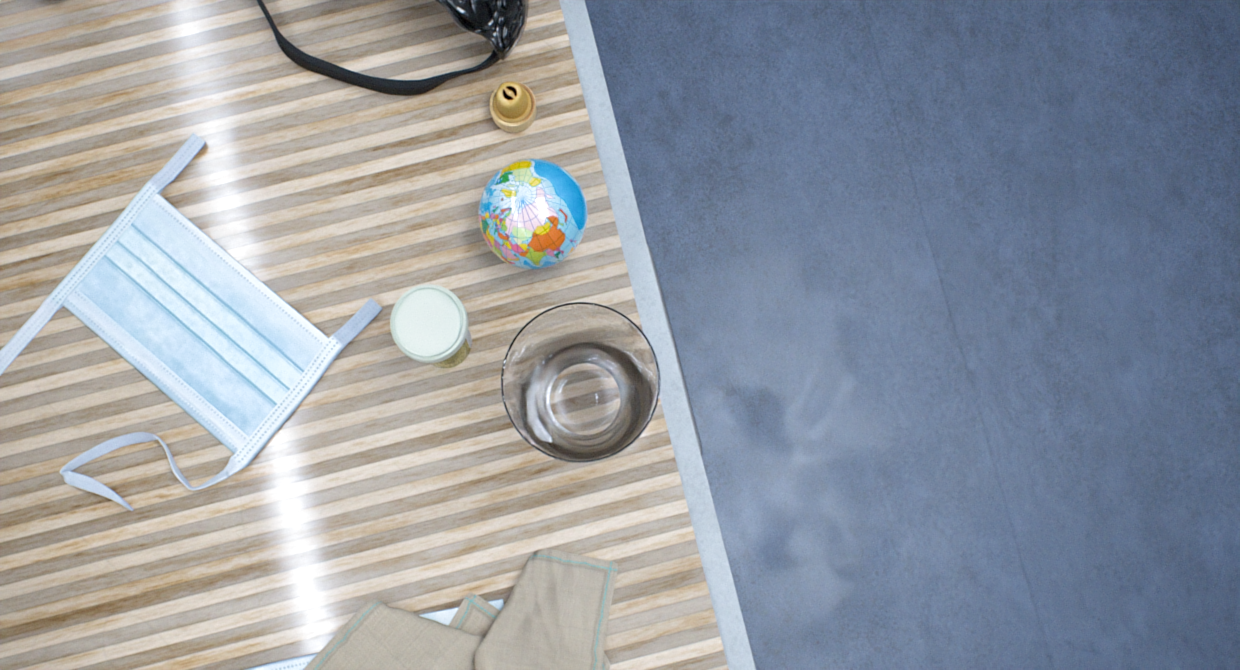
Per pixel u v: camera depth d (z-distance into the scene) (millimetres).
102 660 825
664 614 827
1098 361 1757
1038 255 1778
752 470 1739
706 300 1772
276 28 858
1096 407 1748
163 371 847
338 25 884
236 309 851
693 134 1805
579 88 877
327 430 845
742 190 1793
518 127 859
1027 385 1753
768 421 1748
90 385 850
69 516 838
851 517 1730
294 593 831
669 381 851
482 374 850
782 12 1829
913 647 1705
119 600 831
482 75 878
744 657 826
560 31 882
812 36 1824
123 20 885
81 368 852
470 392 848
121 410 848
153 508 839
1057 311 1767
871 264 1778
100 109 876
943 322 1766
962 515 1729
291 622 828
